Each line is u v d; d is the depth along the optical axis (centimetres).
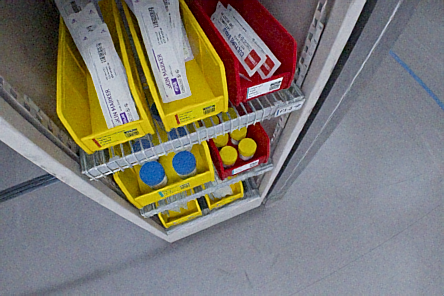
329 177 121.7
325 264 101.7
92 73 37.7
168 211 91.1
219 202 88.1
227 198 88.8
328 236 107.5
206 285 98.2
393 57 167.8
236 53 45.8
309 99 42.5
